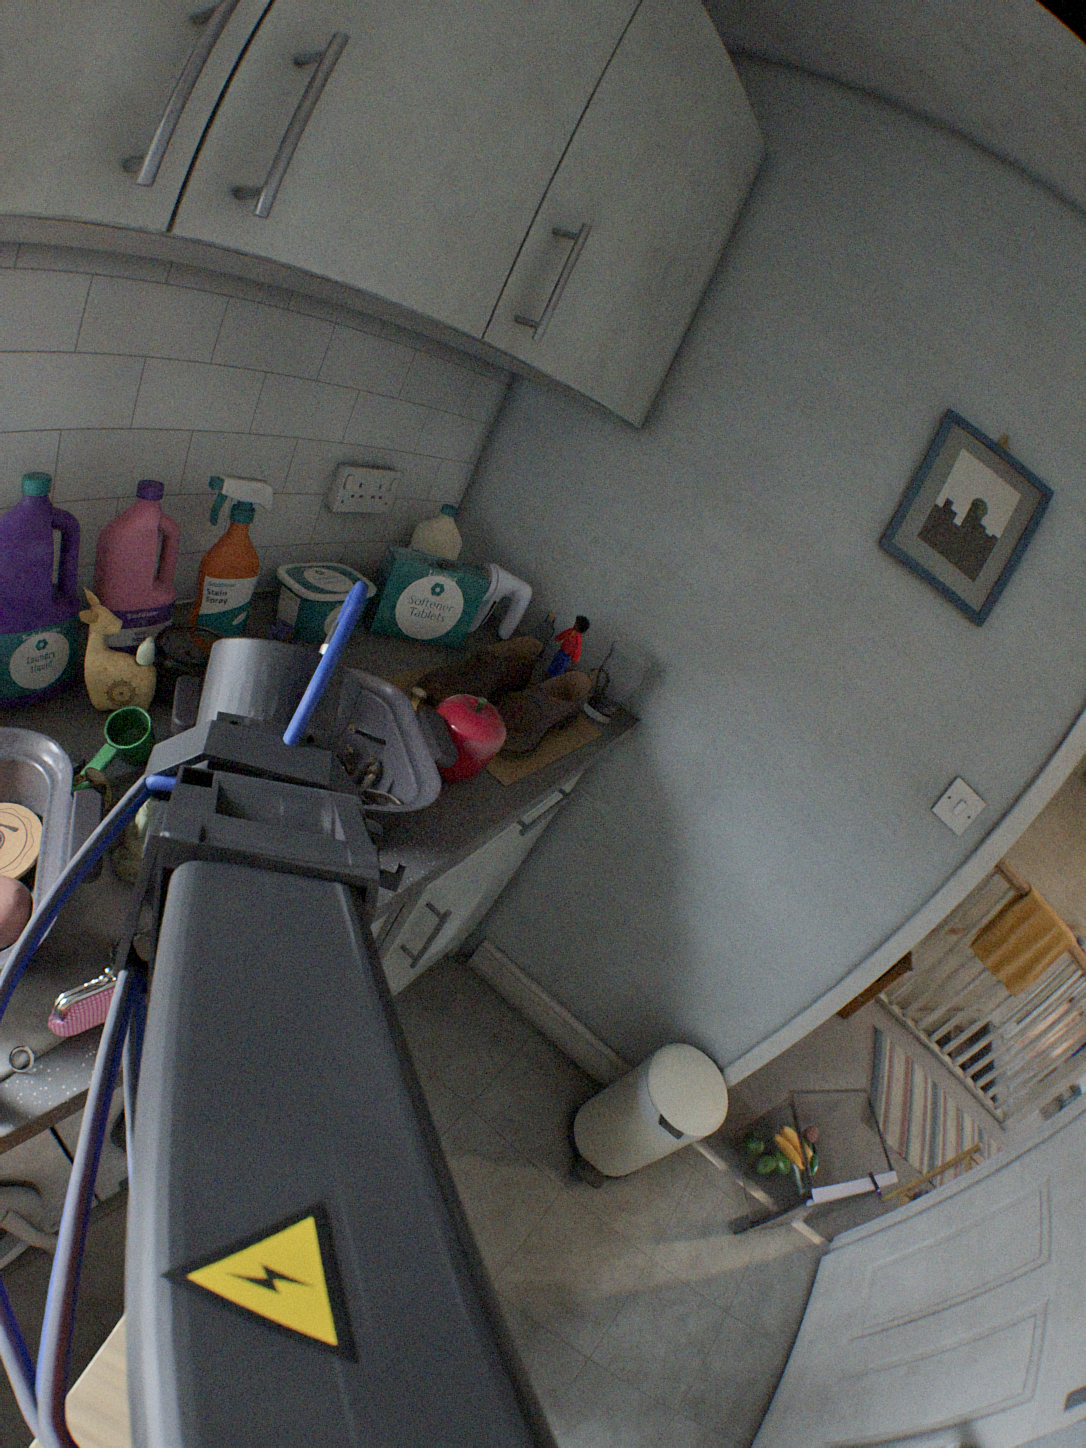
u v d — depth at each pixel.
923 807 0.866
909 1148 1.559
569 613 1.245
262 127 0.257
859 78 0.341
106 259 0.468
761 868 1.120
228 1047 0.093
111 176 0.225
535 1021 1.621
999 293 0.452
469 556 1.355
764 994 1.174
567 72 0.325
